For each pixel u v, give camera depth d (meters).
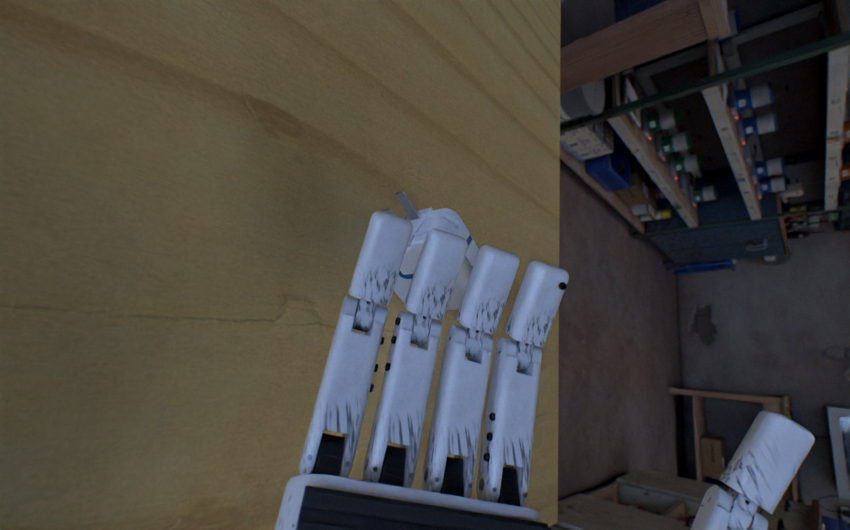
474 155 0.301
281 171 0.186
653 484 2.292
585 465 2.282
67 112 0.132
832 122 1.720
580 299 2.445
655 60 2.017
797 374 3.535
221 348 0.160
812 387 3.457
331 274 0.201
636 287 3.275
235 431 0.161
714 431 3.814
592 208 2.731
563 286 0.148
